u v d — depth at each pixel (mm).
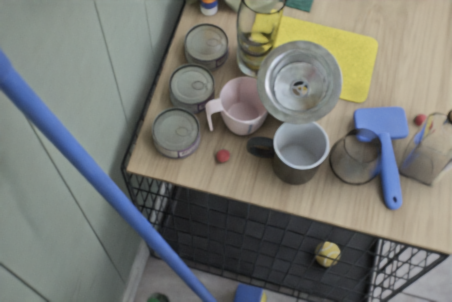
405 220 1071
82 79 869
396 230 1063
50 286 971
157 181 1478
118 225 1314
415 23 1244
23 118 712
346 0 1262
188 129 1089
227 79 1176
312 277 1670
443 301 1666
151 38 1178
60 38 756
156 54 1250
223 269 1597
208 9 1214
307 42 1014
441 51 1219
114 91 1033
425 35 1233
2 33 613
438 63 1207
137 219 852
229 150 1115
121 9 957
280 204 1076
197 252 1687
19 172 741
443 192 1095
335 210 1075
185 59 1191
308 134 1075
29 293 885
